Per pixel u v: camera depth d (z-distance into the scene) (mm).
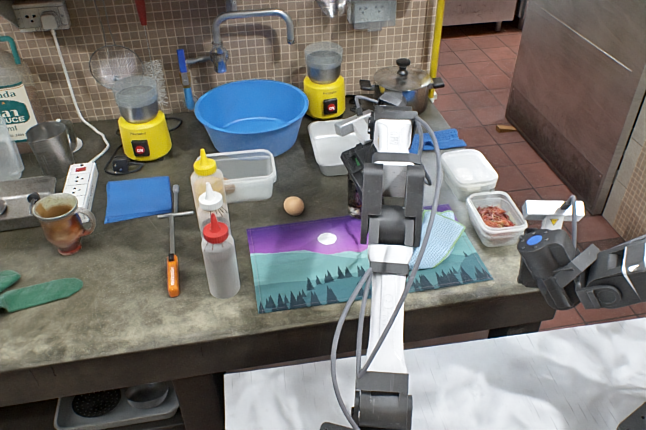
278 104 1658
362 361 1035
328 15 1542
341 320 793
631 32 2172
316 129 1593
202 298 1136
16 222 1290
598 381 995
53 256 1238
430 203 1366
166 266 1209
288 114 1645
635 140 2293
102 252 1246
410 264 1164
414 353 1047
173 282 1135
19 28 1481
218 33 1551
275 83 1639
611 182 2456
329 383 1000
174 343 1049
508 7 4082
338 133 1213
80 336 1065
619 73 2267
